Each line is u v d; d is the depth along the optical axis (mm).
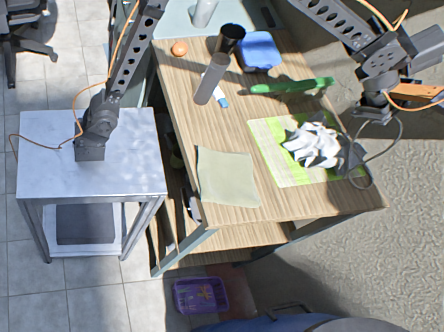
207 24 1103
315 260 1087
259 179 842
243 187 825
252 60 959
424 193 739
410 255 783
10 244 1604
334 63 936
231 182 830
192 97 963
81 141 790
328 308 1053
